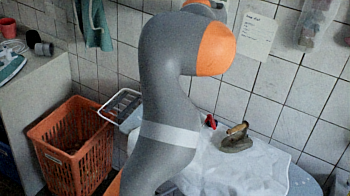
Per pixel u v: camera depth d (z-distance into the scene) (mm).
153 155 605
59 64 1848
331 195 1397
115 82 1825
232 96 1478
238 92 1451
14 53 1627
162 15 656
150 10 1459
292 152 1472
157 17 657
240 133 1440
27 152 1848
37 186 2050
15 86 1590
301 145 1429
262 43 1276
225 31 654
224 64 656
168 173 615
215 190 1287
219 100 1526
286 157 1390
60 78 1899
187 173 1292
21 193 2058
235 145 1368
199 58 634
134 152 636
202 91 1549
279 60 1279
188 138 621
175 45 630
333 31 1127
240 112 1502
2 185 2088
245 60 1352
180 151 611
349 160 1351
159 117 615
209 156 1342
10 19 1916
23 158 1833
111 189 625
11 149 1737
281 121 1418
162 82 630
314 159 1434
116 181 628
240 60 1364
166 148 604
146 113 639
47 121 1800
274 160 1368
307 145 1415
